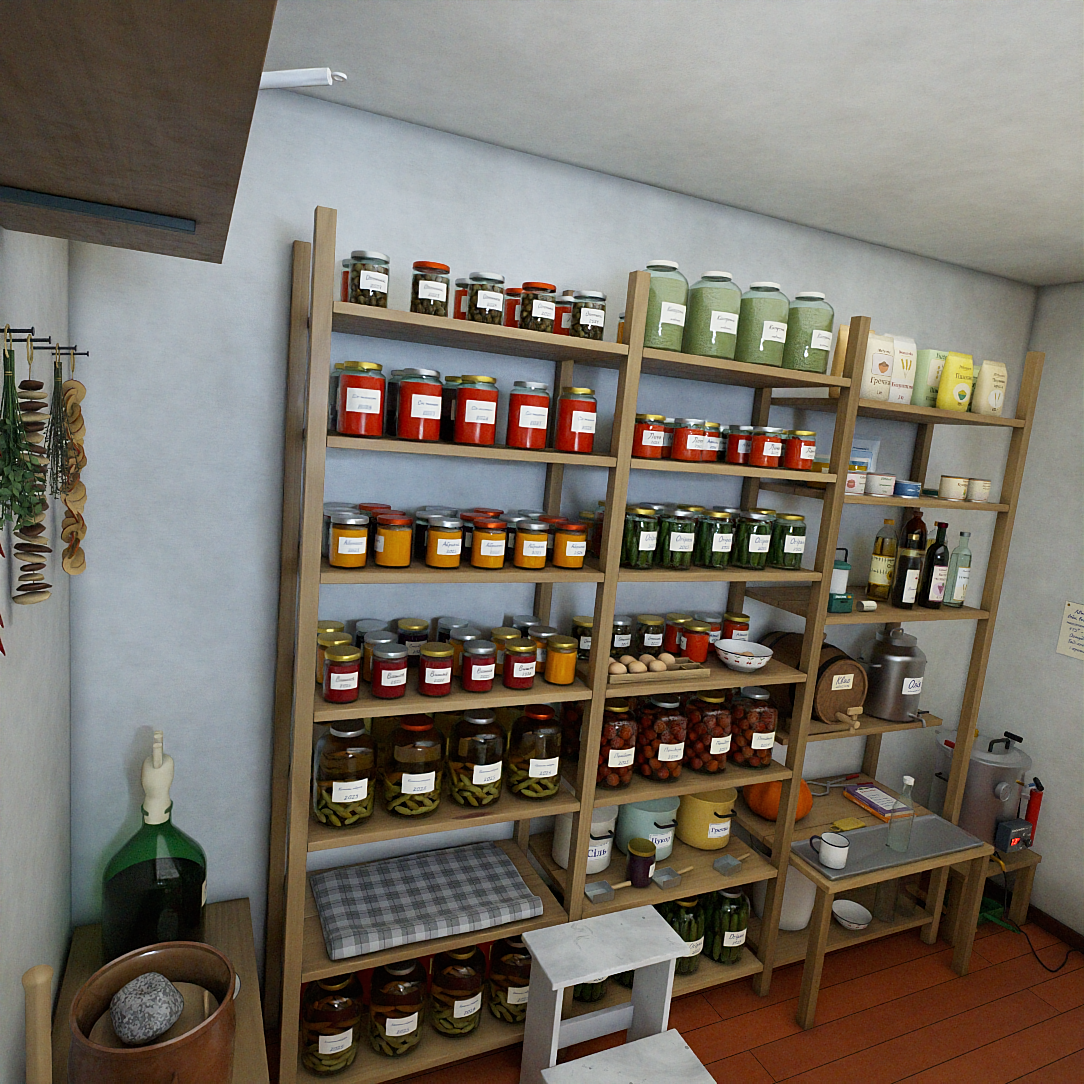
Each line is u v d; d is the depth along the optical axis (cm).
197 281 180.7
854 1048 230.0
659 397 240.4
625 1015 209.3
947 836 263.9
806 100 162.0
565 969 182.2
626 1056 188.8
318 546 162.2
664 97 166.7
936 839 261.1
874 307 271.6
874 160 191.3
